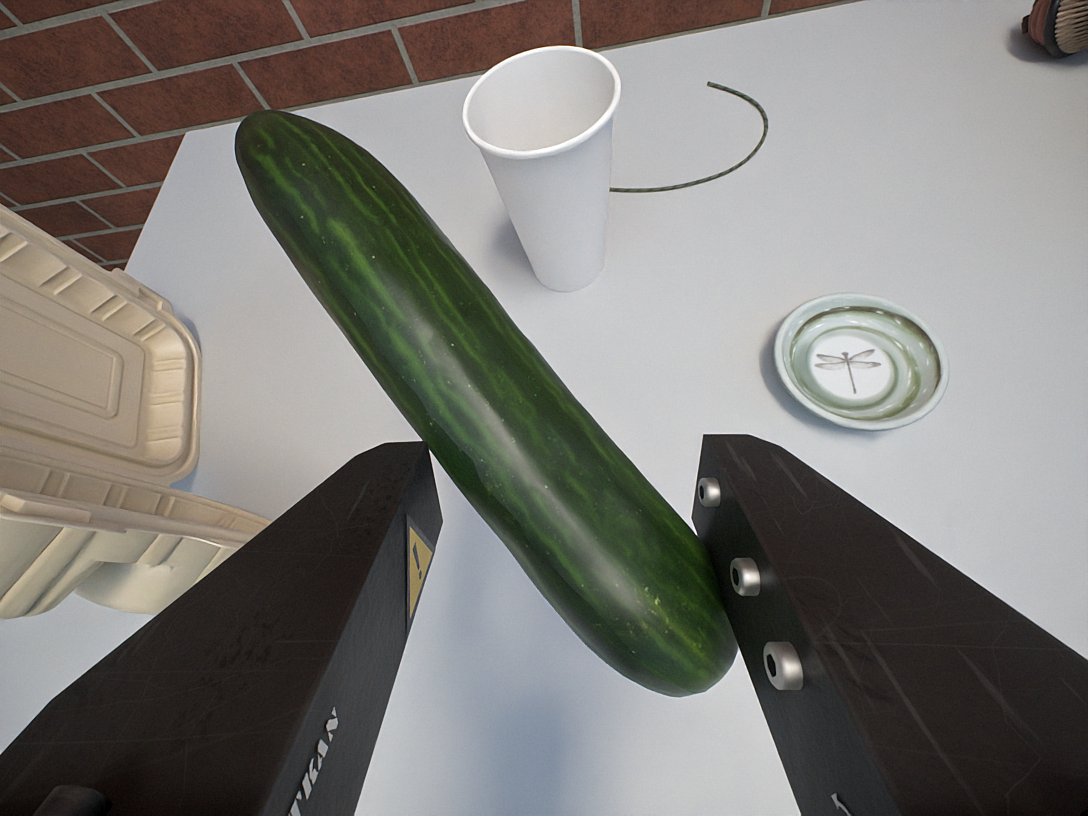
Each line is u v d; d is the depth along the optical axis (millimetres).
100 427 318
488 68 612
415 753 261
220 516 326
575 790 242
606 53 482
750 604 79
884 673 56
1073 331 290
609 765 244
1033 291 304
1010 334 296
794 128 397
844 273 334
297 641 63
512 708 262
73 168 750
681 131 419
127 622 323
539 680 265
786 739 67
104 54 594
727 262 355
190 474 363
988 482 265
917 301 316
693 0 543
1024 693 53
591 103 287
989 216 332
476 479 97
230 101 651
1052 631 234
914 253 330
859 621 62
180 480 363
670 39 473
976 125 365
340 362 382
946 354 275
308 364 387
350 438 351
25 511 127
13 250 293
